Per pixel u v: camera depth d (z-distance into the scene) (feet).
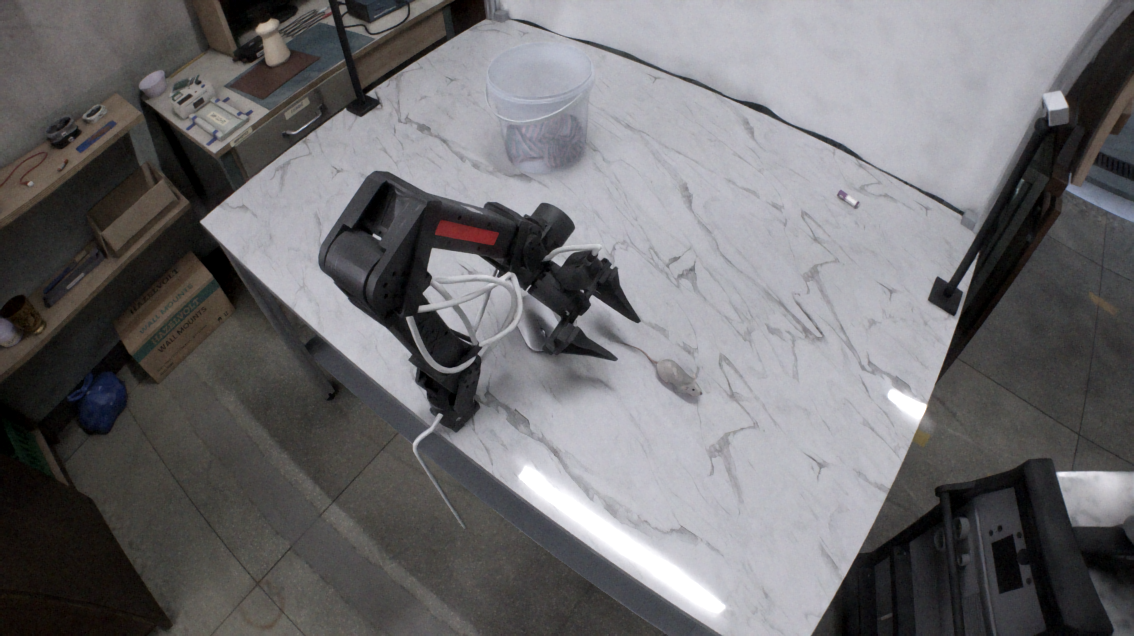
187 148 5.808
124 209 5.330
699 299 3.318
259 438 5.709
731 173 3.882
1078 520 2.379
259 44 5.067
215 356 6.297
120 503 5.250
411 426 4.924
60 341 5.349
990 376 5.711
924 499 5.031
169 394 6.023
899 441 2.770
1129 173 7.613
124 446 5.641
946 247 3.477
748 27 3.847
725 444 2.834
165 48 4.958
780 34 3.773
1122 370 5.603
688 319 3.247
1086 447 5.112
